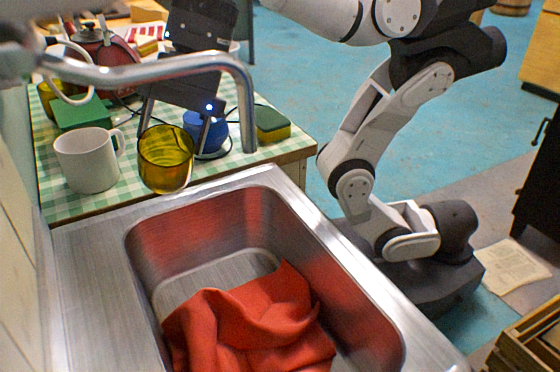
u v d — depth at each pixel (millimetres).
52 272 493
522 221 1716
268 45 3961
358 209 1181
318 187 2095
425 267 1433
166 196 638
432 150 2380
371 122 1064
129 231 583
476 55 1011
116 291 491
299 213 606
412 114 1053
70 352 427
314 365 545
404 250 1337
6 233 384
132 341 437
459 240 1413
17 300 351
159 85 533
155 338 460
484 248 1723
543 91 2943
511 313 1474
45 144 797
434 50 1017
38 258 472
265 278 671
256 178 679
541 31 2774
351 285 512
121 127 851
